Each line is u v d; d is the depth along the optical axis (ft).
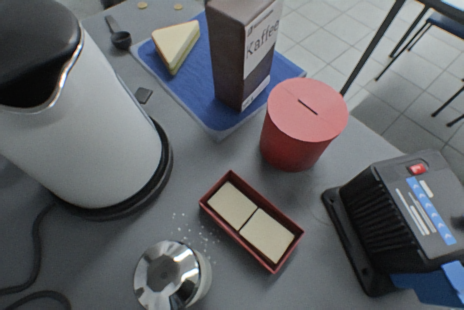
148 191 1.094
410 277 0.847
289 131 0.940
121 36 1.619
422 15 4.916
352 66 5.714
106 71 0.720
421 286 0.807
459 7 2.761
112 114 0.751
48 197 1.136
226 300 0.953
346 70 5.651
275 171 1.212
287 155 1.066
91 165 0.776
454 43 6.139
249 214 1.078
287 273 1.000
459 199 0.814
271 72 1.510
